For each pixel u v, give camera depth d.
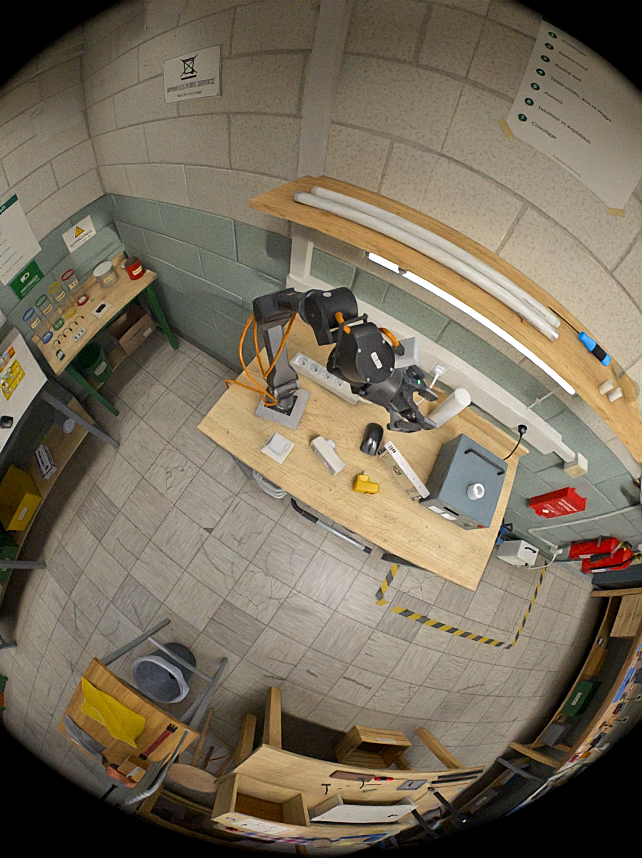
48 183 0.617
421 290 0.736
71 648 0.912
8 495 1.081
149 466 1.648
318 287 0.896
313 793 0.323
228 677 1.126
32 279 0.890
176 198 0.872
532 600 1.466
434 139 0.376
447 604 1.469
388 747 0.869
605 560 0.934
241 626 1.309
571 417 0.700
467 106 0.269
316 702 1.101
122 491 1.545
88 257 1.195
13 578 0.985
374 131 0.424
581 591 1.467
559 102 0.131
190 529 1.526
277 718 0.796
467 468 0.787
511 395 0.813
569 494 0.910
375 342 0.332
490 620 1.408
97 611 1.139
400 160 0.459
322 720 1.026
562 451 0.789
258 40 0.237
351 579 1.516
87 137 0.609
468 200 0.457
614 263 0.315
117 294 1.315
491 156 0.340
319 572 1.518
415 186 0.498
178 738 0.396
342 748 0.838
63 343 1.139
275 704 0.930
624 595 1.001
